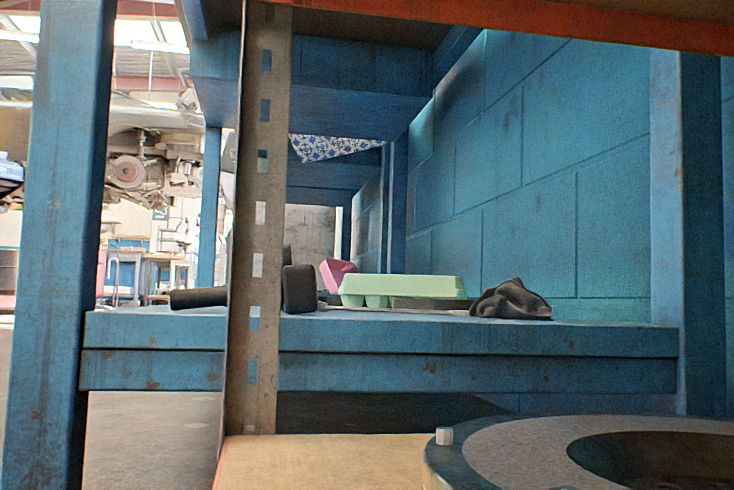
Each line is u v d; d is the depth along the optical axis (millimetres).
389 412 1215
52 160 504
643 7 506
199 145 6392
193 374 517
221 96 1610
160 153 6553
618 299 904
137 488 689
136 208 10557
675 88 622
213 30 1482
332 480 329
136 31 10674
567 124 1078
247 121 454
